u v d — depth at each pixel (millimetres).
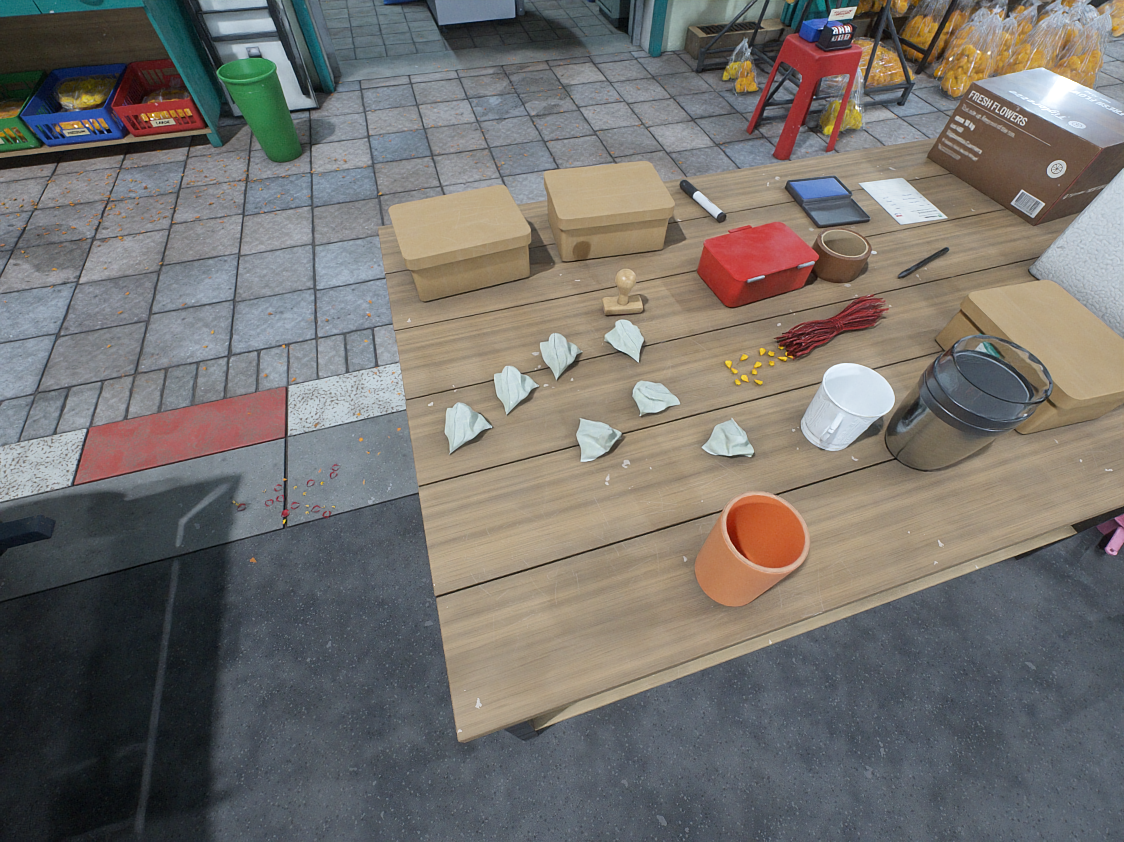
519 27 3606
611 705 1163
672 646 516
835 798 1071
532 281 839
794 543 464
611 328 779
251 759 1092
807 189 991
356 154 2561
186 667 1193
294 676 1186
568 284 836
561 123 2790
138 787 1060
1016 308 689
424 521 590
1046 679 1211
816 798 1070
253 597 1288
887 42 3571
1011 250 912
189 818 1033
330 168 2481
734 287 774
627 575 557
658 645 516
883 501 615
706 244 807
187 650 1214
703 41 3249
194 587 1300
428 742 1116
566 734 1129
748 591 476
